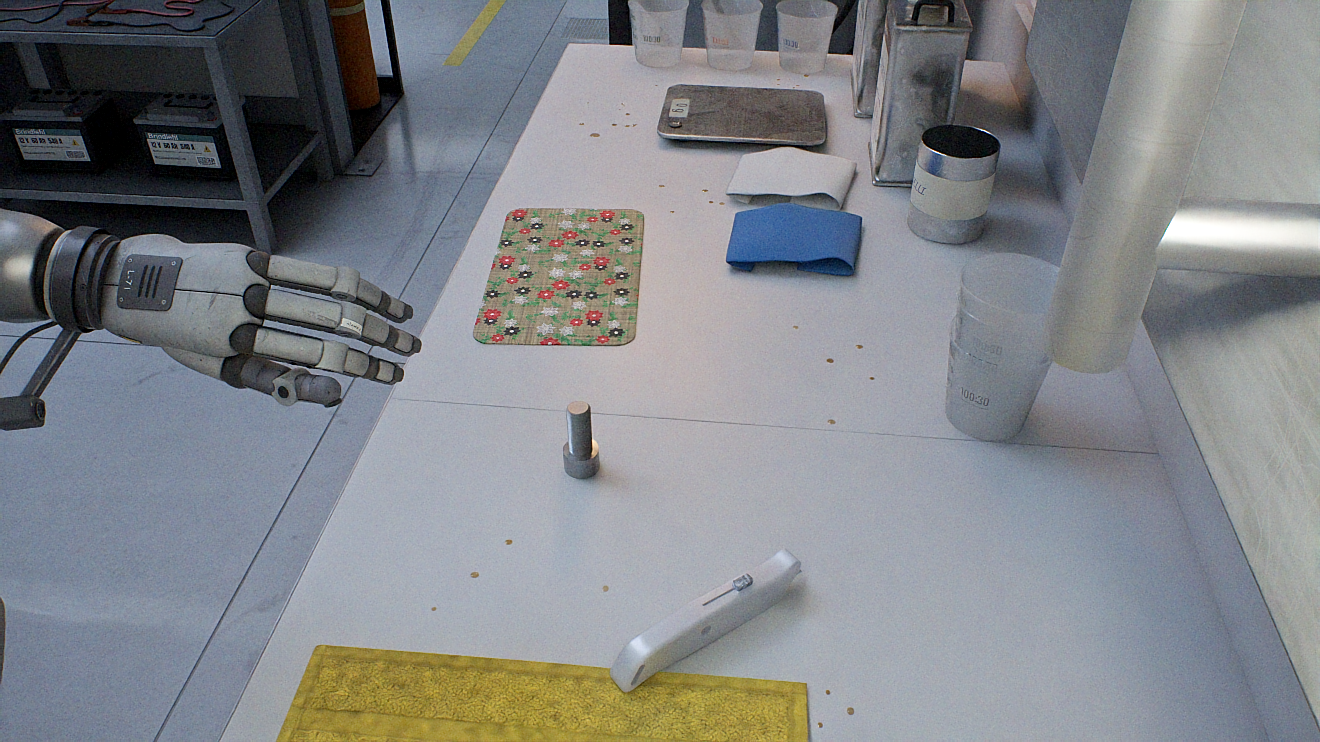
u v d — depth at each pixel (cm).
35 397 63.0
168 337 60.9
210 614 186.7
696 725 66.7
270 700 68.6
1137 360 94.0
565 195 124.0
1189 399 19.9
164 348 62.2
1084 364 14.2
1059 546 79.4
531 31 423.3
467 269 110.9
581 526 81.2
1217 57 11.5
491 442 89.0
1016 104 145.3
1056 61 30.9
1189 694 68.8
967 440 89.2
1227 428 18.2
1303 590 15.3
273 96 309.4
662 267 111.2
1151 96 11.9
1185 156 12.3
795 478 85.4
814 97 142.6
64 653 179.6
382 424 90.9
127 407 233.1
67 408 232.8
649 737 66.0
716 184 126.2
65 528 203.4
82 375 242.5
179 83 309.9
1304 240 12.9
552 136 136.9
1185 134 12.1
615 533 80.6
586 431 83.2
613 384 95.3
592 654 71.6
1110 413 91.9
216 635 183.0
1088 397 93.7
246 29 296.8
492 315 103.8
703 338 101.0
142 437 225.0
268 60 302.1
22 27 253.1
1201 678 69.8
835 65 156.6
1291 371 16.1
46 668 177.1
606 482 85.1
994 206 121.9
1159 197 12.6
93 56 307.3
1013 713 67.7
